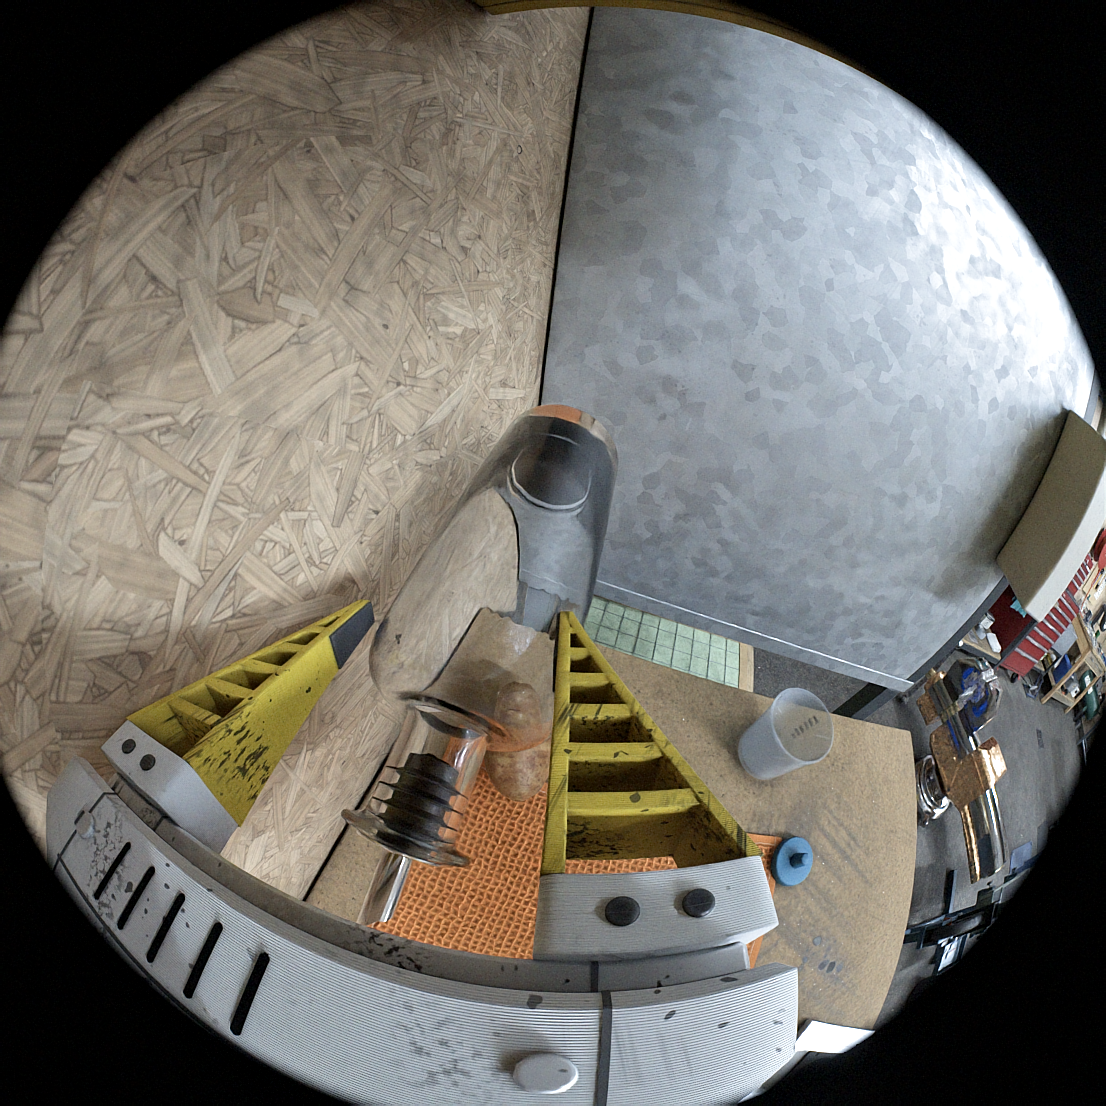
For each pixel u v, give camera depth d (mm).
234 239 57
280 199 62
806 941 146
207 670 101
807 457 302
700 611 475
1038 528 150
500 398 289
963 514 238
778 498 341
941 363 177
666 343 293
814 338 234
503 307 233
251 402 95
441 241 144
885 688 430
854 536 325
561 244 262
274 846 142
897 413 232
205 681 67
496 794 263
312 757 177
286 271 82
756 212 185
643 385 326
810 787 267
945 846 609
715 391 303
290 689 80
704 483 365
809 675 1385
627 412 349
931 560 289
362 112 58
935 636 335
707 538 404
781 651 465
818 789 264
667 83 120
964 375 167
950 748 793
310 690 88
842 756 288
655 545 437
